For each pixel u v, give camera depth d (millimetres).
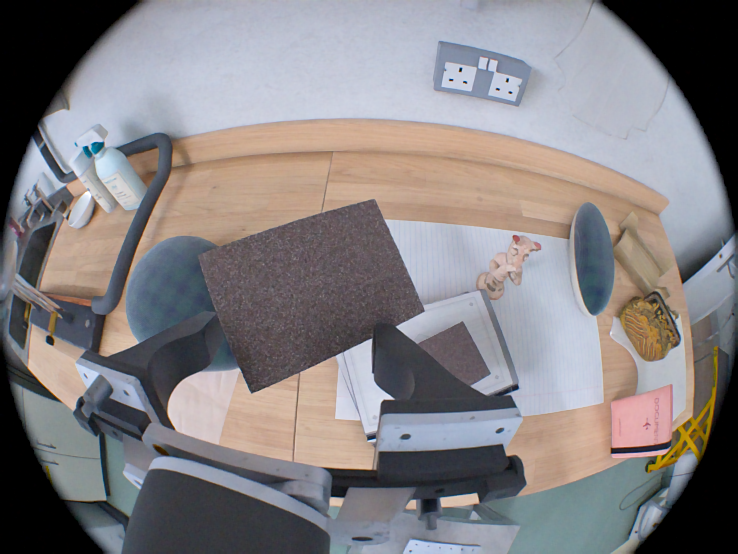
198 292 322
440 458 78
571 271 416
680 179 380
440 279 430
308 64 371
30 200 424
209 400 360
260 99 432
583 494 960
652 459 943
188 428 341
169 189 513
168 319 306
